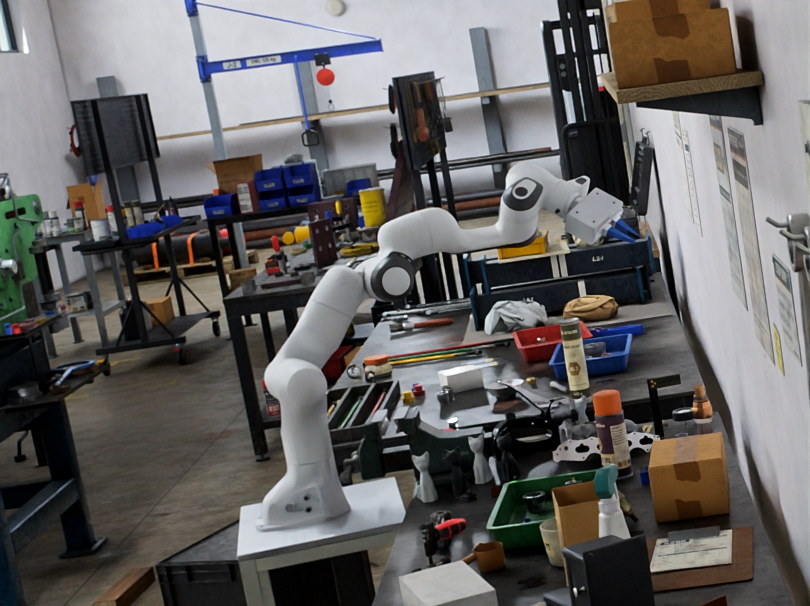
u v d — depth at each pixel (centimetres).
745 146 295.5
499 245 426.3
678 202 579.2
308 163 1306.3
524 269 615.0
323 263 939.8
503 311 590.9
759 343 331.2
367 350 600.7
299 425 395.3
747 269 328.7
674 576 304.5
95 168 1160.2
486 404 479.4
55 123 1918.8
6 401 656.6
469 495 376.7
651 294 640.0
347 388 514.6
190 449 909.0
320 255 937.5
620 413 376.0
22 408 647.4
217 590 531.0
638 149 765.3
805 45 198.3
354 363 577.2
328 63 1613.5
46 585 682.4
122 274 1771.2
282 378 390.6
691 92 246.5
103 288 1786.1
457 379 501.0
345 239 1039.9
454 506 373.9
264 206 1279.3
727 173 341.8
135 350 1303.3
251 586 381.2
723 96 257.9
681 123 485.2
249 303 841.8
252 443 903.1
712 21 249.6
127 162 1242.2
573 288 617.4
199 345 1284.6
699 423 405.6
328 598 558.3
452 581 298.4
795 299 252.7
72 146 1139.4
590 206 423.7
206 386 1099.3
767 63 241.0
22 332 653.8
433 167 1026.0
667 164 619.2
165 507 786.7
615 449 376.1
